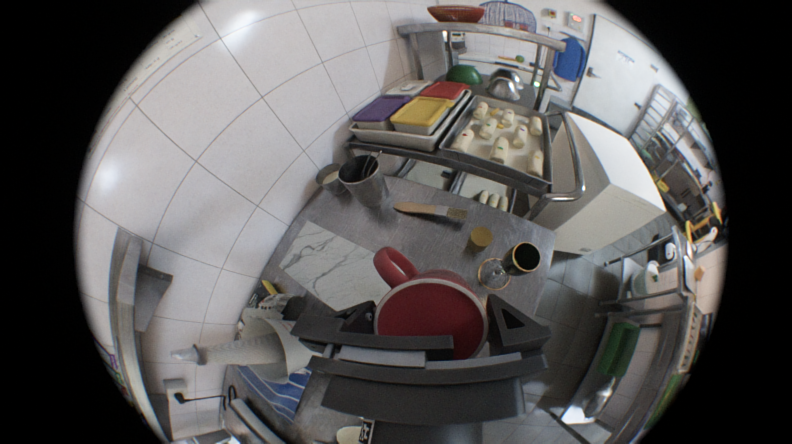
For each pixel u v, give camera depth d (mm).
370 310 123
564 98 1289
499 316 95
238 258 352
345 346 73
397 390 52
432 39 520
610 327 571
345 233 424
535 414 577
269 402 232
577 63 655
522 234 344
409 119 369
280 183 396
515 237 345
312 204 486
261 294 362
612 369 404
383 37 342
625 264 657
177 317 183
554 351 787
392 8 244
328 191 465
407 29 331
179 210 178
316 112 374
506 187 773
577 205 614
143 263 105
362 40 303
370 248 396
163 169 117
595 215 565
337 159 536
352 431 218
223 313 325
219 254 296
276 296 332
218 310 309
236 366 313
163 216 145
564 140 666
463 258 351
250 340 182
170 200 153
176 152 130
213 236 272
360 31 270
